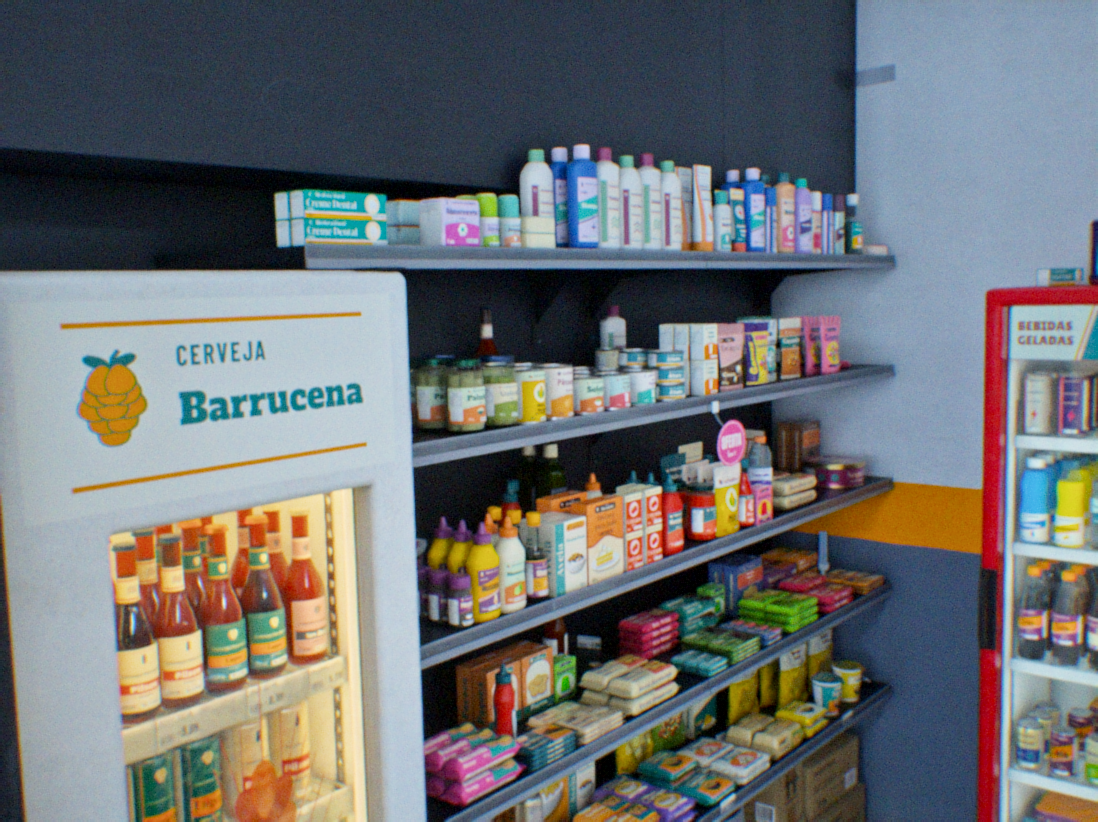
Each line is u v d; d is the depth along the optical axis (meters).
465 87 2.169
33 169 1.755
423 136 2.089
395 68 2.028
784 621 3.087
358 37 1.958
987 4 3.240
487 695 2.423
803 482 3.140
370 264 1.827
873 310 3.550
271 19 1.816
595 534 2.361
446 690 2.643
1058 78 3.139
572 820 2.756
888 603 3.614
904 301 3.483
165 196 2.016
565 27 2.395
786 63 3.156
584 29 2.445
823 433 3.701
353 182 2.082
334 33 1.917
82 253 1.901
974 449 3.390
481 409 2.067
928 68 3.365
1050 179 3.178
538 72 2.334
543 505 2.411
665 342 2.727
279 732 1.589
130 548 1.400
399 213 2.084
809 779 3.398
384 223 1.863
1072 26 3.103
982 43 3.259
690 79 2.780
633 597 3.226
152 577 1.500
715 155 2.888
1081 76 3.101
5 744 1.066
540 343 2.843
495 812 2.136
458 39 2.148
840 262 3.180
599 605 3.100
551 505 2.397
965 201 3.334
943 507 3.468
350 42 1.945
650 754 3.061
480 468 2.697
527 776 2.225
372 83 1.987
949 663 3.505
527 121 2.314
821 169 3.355
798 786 3.339
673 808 2.674
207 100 1.733
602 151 2.348
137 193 1.973
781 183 2.961
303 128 1.876
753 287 3.676
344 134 1.944
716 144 2.889
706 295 3.453
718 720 3.367
